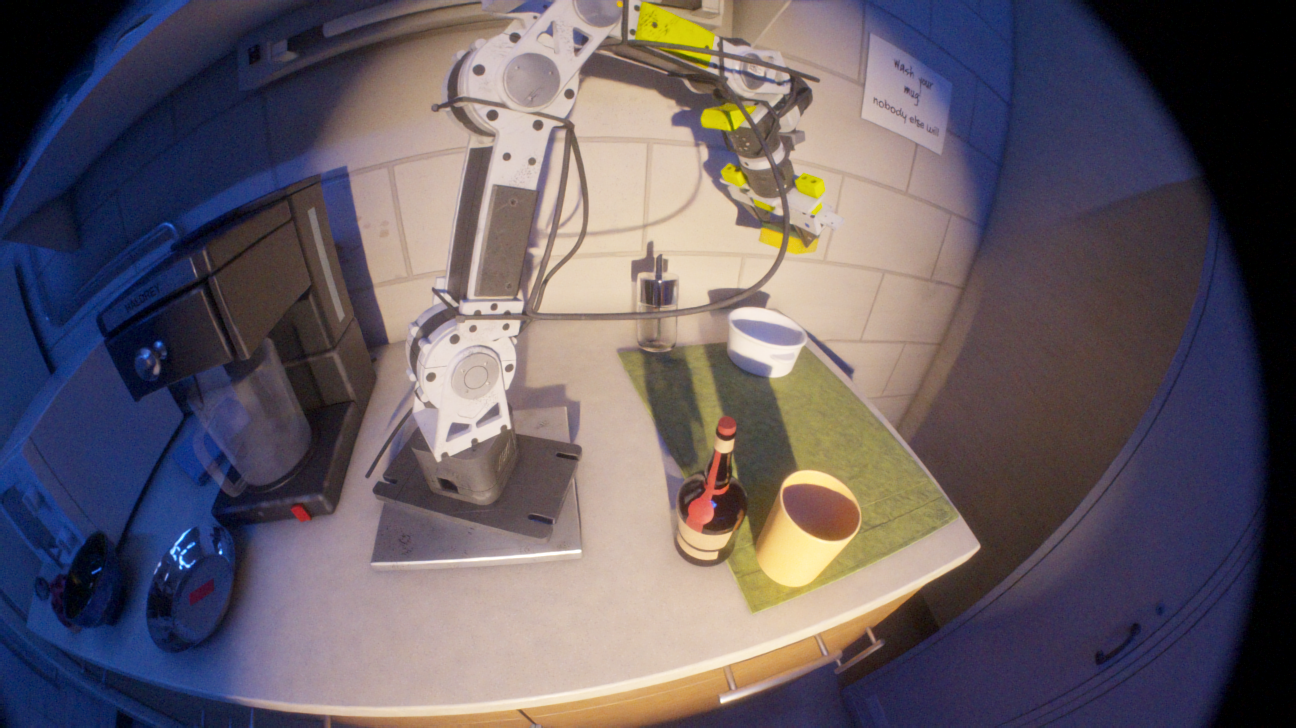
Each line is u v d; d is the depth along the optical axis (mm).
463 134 456
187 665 245
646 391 562
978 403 866
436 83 384
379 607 336
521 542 379
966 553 375
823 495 359
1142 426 204
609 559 386
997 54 275
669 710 625
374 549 364
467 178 255
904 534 395
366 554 375
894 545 386
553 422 498
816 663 404
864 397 585
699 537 338
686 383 578
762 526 408
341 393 484
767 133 329
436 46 338
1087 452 505
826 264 734
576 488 446
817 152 550
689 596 359
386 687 284
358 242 528
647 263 681
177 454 434
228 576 331
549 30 201
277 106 310
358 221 503
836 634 510
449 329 289
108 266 284
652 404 542
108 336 170
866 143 532
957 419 957
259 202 273
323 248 387
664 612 348
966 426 925
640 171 556
